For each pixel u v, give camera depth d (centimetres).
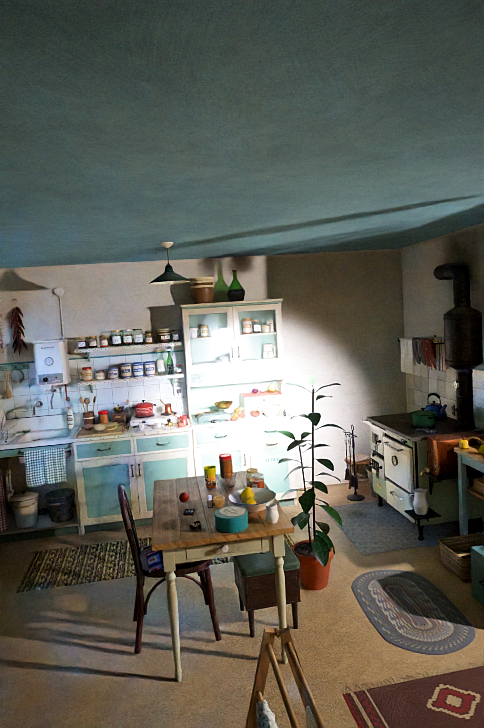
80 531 453.1
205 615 317.2
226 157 188.0
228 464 339.2
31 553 421.6
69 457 497.6
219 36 106.7
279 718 232.7
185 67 118.8
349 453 541.2
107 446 447.1
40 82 121.4
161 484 337.6
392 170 221.4
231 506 269.0
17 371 483.3
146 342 489.4
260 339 515.9
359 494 502.1
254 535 253.7
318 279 521.3
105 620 319.0
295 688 250.6
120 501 279.9
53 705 250.0
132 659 280.3
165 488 329.0
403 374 543.5
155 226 315.0
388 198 278.5
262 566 288.6
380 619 300.3
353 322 530.6
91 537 445.5
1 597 354.9
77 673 271.9
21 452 435.4
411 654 269.4
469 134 180.3
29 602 346.0
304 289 520.0
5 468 489.3
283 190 244.4
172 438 455.2
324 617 306.9
